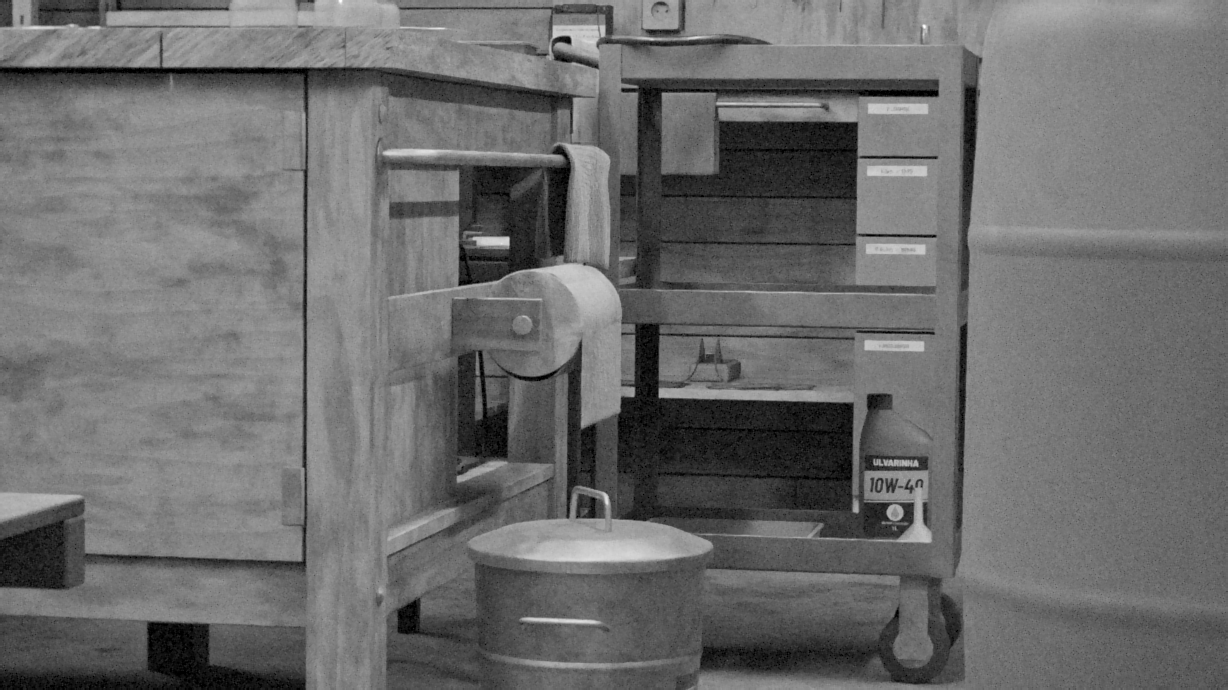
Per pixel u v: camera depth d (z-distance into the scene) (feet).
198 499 9.648
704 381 18.013
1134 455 7.893
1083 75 7.985
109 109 9.627
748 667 13.134
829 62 12.530
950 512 12.535
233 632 13.987
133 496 9.693
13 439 9.767
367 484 9.527
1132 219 7.871
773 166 18.499
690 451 18.724
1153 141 7.839
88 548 9.737
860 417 17.099
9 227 9.723
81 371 9.703
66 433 9.728
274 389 9.571
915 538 13.043
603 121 12.738
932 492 12.546
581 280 10.907
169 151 9.593
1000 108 8.327
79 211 9.670
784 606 15.022
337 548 9.560
